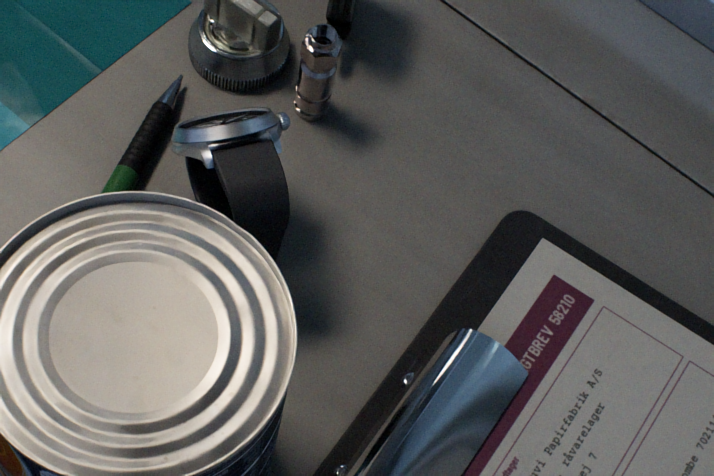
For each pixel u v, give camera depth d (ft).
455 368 1.487
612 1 1.886
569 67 1.812
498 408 1.507
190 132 1.455
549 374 1.549
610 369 1.564
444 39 1.808
